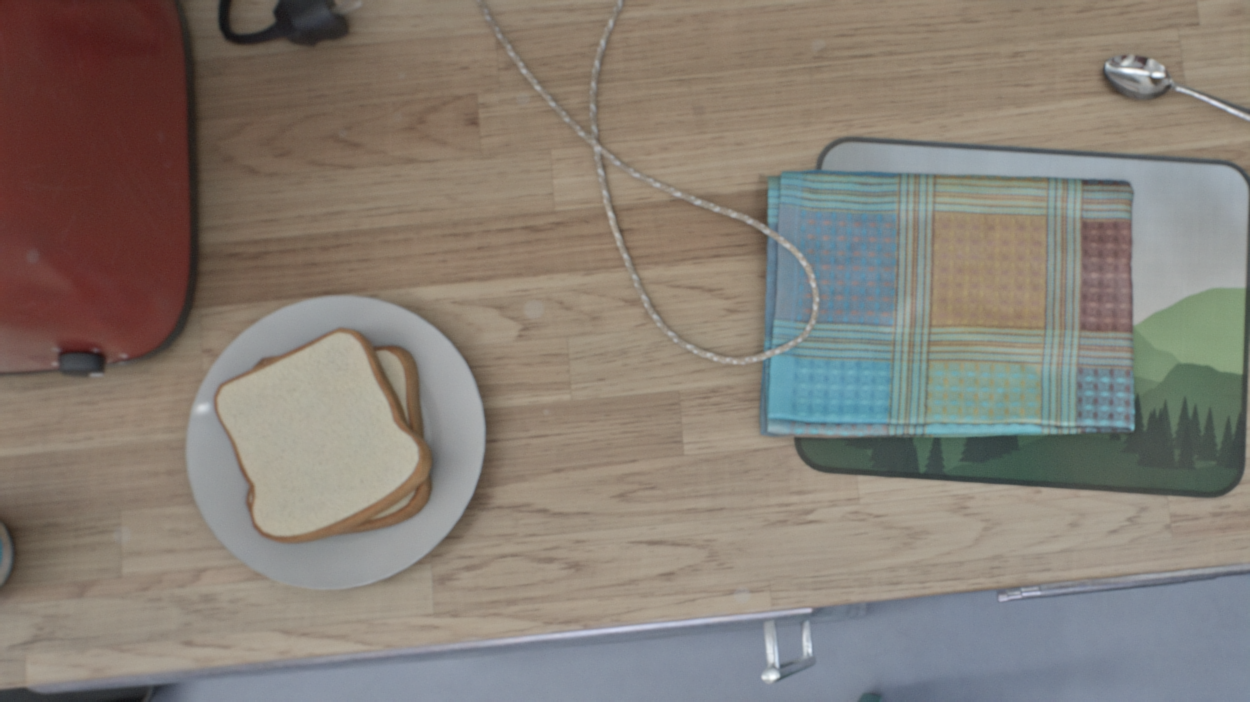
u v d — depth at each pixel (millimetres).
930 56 795
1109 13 798
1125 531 756
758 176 785
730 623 833
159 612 752
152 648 749
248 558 739
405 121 790
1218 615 1663
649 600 752
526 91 793
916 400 750
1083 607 1665
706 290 776
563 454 763
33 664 748
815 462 761
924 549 755
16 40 627
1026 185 765
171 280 744
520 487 761
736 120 790
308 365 737
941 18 798
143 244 717
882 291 761
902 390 754
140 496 761
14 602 753
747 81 793
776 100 791
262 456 732
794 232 759
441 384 757
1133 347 755
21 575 755
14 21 628
